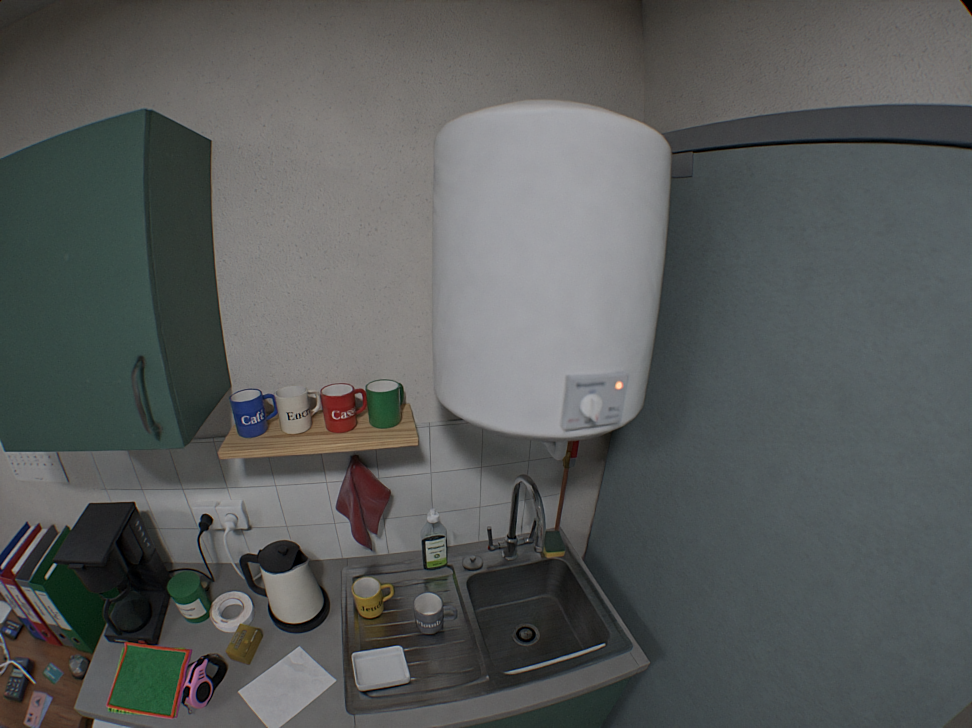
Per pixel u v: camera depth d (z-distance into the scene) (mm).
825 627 458
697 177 742
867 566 405
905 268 350
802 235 523
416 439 880
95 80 523
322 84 723
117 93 563
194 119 663
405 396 1044
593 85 871
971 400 263
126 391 551
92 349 506
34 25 355
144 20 508
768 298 617
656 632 946
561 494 1265
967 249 248
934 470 315
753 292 650
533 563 1191
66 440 532
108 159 415
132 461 873
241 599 920
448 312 675
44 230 406
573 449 1169
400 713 703
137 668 626
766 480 638
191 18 555
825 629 457
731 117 656
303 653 820
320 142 774
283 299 876
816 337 524
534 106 491
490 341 625
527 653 1031
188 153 593
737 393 712
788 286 570
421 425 1073
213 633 812
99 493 875
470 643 908
